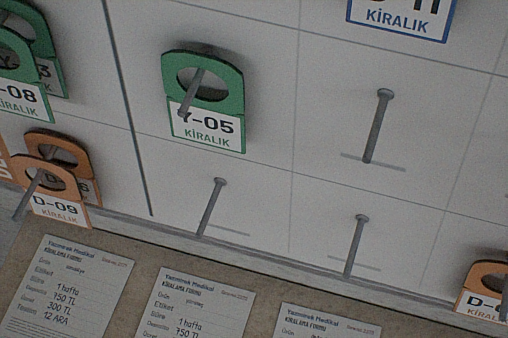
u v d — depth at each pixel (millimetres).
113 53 702
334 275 905
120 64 712
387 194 756
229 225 889
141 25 662
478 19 557
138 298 989
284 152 748
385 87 639
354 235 787
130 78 724
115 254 1015
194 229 920
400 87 634
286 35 623
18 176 848
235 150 727
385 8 543
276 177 786
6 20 708
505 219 735
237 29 633
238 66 669
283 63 650
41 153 862
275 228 866
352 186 761
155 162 827
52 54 710
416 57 603
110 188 898
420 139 678
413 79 622
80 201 856
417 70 613
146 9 645
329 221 823
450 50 588
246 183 810
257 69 665
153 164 831
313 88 664
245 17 620
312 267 906
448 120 649
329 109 680
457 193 724
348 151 719
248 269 1008
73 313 980
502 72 591
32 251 1018
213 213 878
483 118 636
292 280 998
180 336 966
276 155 756
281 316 975
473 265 772
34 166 822
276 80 669
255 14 614
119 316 979
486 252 787
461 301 832
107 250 1018
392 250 834
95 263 1008
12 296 992
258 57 653
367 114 671
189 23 643
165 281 997
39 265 1008
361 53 616
